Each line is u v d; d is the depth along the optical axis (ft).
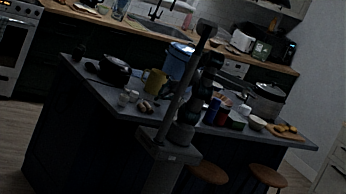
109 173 15.693
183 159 13.607
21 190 15.879
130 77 16.568
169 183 13.942
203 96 13.439
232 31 26.581
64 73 15.855
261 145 17.942
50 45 20.451
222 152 17.297
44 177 15.856
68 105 15.267
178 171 13.928
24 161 16.740
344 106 24.634
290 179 24.496
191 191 17.357
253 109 17.837
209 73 13.389
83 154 15.063
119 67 15.604
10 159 17.073
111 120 15.042
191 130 13.771
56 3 20.565
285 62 26.645
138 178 16.223
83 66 15.829
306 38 26.477
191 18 24.654
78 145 14.949
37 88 20.880
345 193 21.688
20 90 20.572
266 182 16.610
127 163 15.837
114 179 15.852
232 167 17.743
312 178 25.183
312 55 26.127
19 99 20.938
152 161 16.209
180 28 24.868
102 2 22.308
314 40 26.158
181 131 13.694
